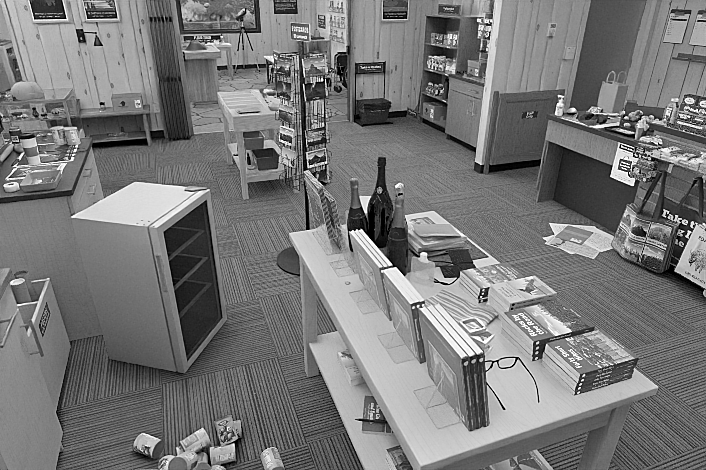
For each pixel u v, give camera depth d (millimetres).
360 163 5642
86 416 2289
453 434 1221
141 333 2471
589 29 6013
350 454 2105
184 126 6392
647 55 5428
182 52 6193
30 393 1793
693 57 4949
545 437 1361
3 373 1588
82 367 2585
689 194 3211
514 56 4874
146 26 5938
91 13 5751
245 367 2589
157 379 2507
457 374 1160
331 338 2459
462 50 6178
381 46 7127
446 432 1227
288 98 2974
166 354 2493
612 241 3747
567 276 3423
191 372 2554
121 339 2528
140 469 2037
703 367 2599
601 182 4101
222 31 11826
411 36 7218
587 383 1333
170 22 6008
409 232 2108
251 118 4339
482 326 1473
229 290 3251
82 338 2799
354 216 1982
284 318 2976
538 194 4586
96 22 5816
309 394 2417
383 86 7397
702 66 4892
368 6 6823
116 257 2286
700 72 4919
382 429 1933
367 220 2068
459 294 1784
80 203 2662
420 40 7292
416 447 1186
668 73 5232
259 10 11924
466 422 1223
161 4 5797
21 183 2397
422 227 2109
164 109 6224
